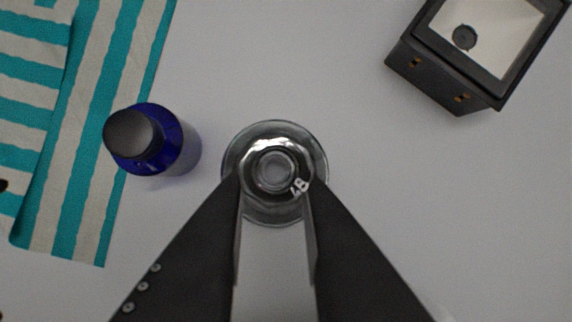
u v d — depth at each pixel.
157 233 0.298
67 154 0.297
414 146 0.314
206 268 0.123
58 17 0.294
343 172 0.309
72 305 0.291
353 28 0.317
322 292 0.124
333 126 0.311
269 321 0.299
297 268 0.302
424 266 0.308
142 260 0.296
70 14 0.304
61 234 0.293
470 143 0.317
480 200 0.314
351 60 0.315
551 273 0.314
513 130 0.320
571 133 0.322
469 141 0.317
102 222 0.295
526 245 0.314
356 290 0.119
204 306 0.110
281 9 0.315
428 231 0.310
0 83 0.291
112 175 0.298
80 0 0.305
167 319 0.105
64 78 0.300
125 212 0.297
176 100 0.305
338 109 0.312
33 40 0.299
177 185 0.301
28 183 0.286
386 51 0.318
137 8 0.305
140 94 0.302
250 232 0.302
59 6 0.303
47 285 0.291
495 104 0.258
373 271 0.128
